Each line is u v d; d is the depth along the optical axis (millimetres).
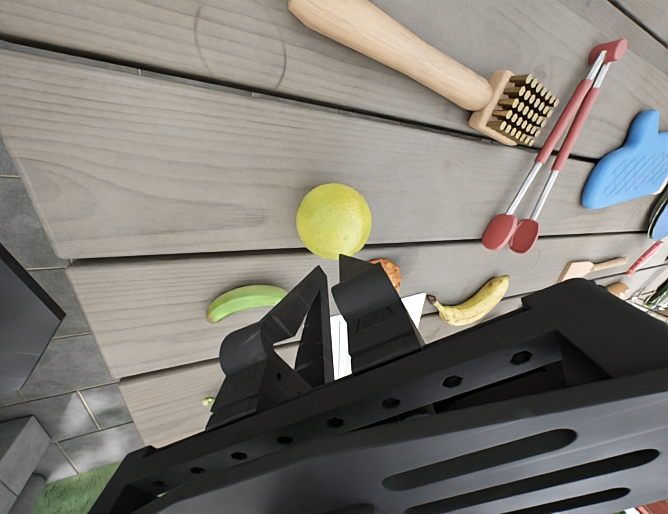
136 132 172
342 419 59
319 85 203
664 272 951
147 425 294
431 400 54
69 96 152
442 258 371
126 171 180
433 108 253
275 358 83
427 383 51
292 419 58
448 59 210
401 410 56
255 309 280
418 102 244
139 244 204
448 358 51
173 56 162
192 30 160
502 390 62
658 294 1008
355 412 55
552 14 258
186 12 156
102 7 142
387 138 248
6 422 926
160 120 174
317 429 58
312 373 108
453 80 218
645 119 386
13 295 179
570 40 282
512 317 51
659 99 406
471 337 52
